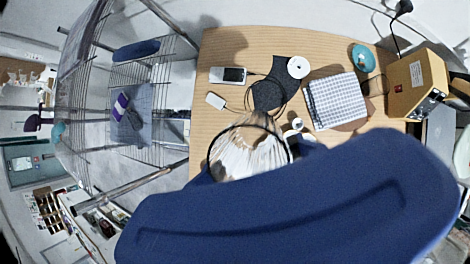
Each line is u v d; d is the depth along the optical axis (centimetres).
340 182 5.1
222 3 35.7
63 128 17.6
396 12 16.8
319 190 5.3
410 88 24.3
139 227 6.9
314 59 42.7
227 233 5.4
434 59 13.8
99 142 168.4
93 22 16.8
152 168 146.4
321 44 42.1
